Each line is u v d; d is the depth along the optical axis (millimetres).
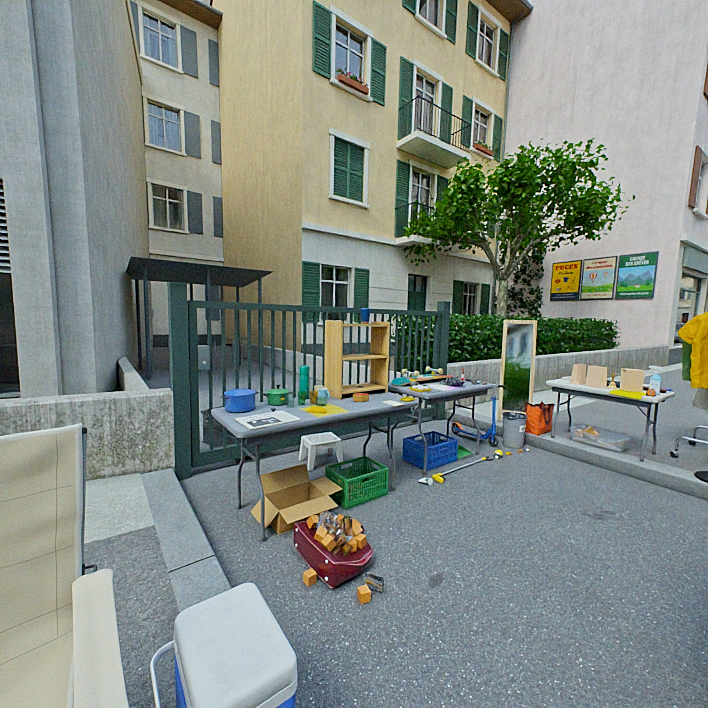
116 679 762
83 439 961
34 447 893
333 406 2589
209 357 3054
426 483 2999
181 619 1094
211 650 997
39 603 913
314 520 2117
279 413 2339
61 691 850
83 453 962
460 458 3573
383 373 3116
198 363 3007
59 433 920
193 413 3030
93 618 858
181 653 1007
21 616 893
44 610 918
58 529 925
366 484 2680
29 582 902
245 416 2288
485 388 3510
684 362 3518
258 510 2377
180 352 2899
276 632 1056
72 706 826
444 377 3693
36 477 903
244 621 1091
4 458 868
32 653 887
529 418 4042
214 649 1000
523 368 4442
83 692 735
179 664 1022
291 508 2291
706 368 3274
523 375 4433
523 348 4467
